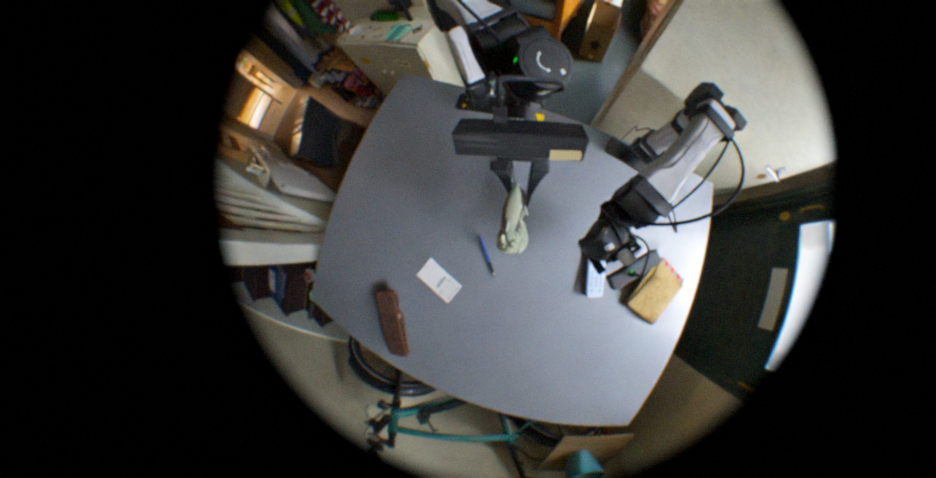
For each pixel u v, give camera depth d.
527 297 0.553
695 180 0.647
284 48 0.978
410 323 0.517
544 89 0.179
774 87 0.309
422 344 0.501
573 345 0.515
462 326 0.525
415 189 0.622
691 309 0.878
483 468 0.384
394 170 0.635
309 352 0.556
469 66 0.466
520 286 0.560
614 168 0.650
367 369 0.578
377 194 0.614
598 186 0.635
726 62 0.398
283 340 0.458
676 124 0.356
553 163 0.650
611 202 0.333
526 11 1.519
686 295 0.546
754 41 0.271
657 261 0.336
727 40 0.341
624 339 0.516
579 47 1.844
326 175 1.479
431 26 0.767
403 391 0.572
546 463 0.400
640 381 0.469
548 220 0.608
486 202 0.617
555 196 0.625
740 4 0.225
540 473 0.393
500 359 0.501
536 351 0.510
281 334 0.480
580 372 0.489
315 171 1.485
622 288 0.559
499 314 0.538
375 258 0.563
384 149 0.653
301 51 1.196
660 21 0.505
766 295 0.441
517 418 0.646
